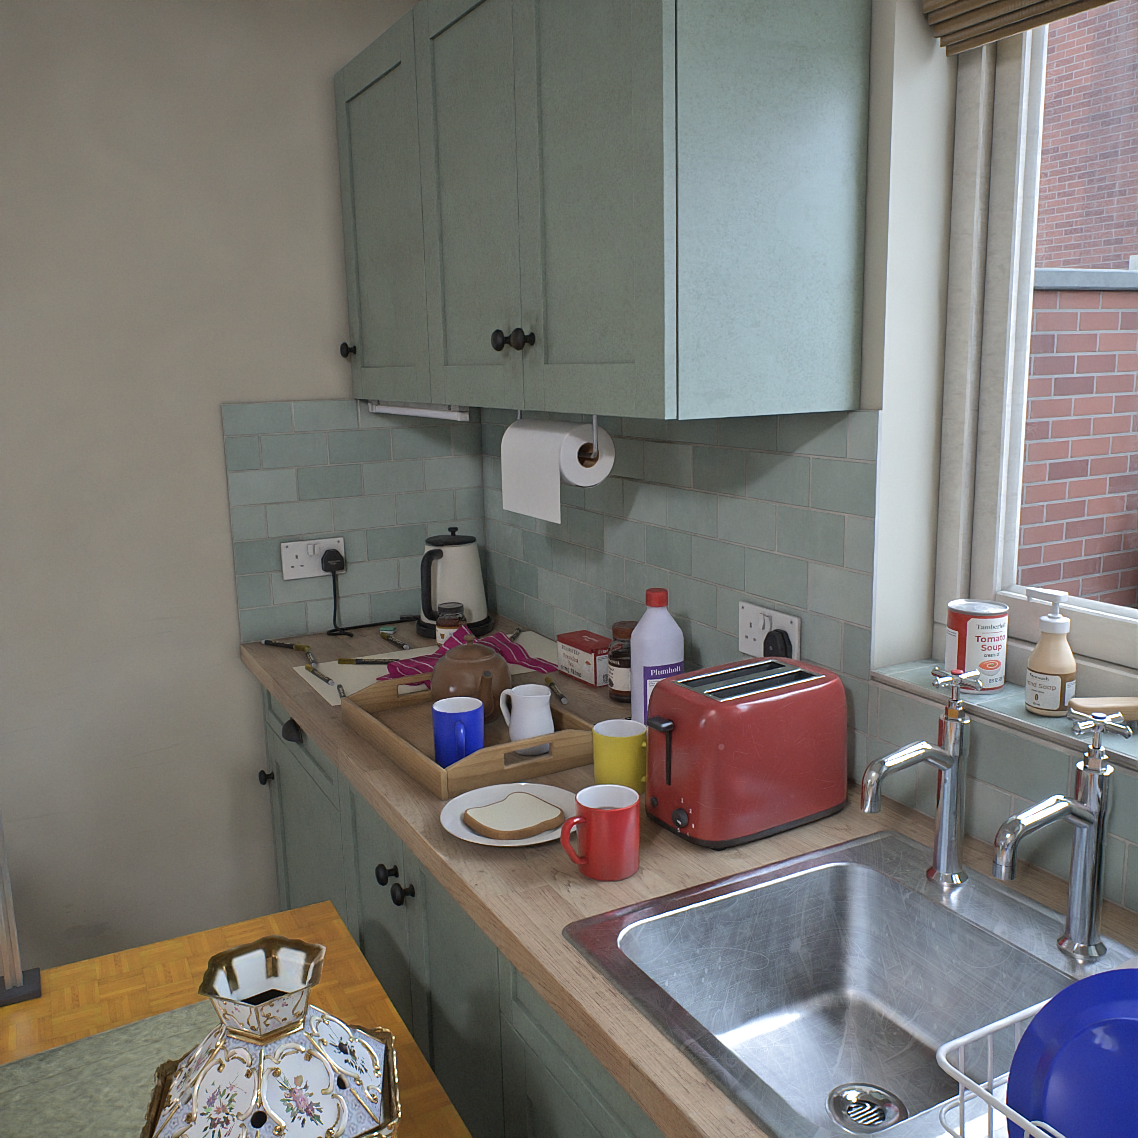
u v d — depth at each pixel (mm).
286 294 2377
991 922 1177
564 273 1546
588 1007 1046
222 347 2332
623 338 1424
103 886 2398
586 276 1491
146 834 2423
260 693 2493
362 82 2187
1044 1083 767
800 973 1314
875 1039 1257
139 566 2325
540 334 1616
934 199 1437
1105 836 1084
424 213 1970
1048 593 1296
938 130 1421
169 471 2322
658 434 1936
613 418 2069
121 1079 1212
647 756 1442
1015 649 1438
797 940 1307
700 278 1333
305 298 2398
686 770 1366
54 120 2118
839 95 1387
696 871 1316
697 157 1304
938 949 1223
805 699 1397
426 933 1609
